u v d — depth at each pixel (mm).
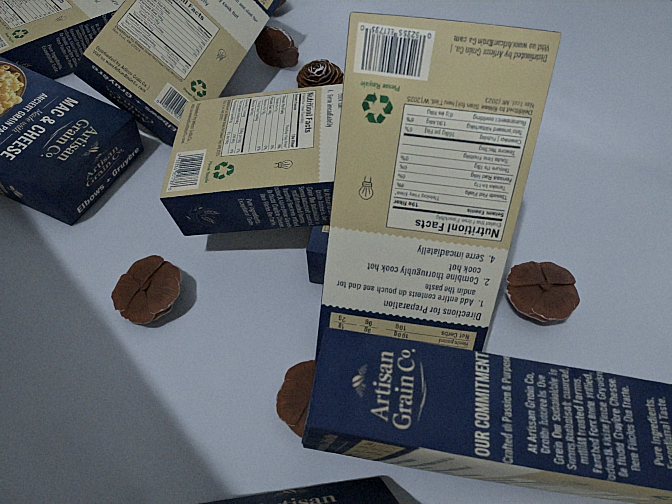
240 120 348
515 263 380
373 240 266
